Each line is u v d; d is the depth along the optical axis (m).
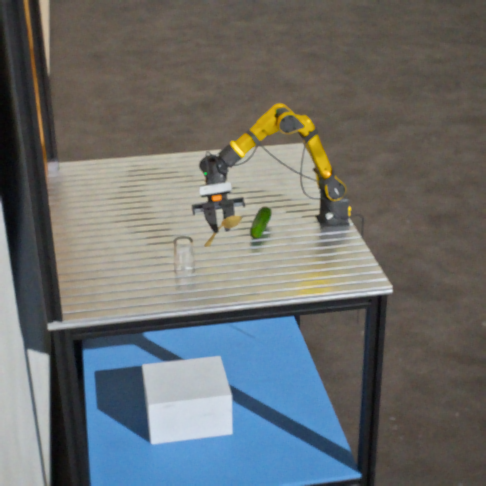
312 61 7.446
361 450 2.925
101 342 3.621
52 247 2.397
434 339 4.035
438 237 4.843
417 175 5.519
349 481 2.964
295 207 3.088
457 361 3.892
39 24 3.158
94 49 7.806
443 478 3.286
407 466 3.342
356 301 2.663
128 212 3.072
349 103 6.597
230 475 2.964
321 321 4.169
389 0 9.089
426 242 4.798
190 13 8.765
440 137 6.027
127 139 6.067
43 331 3.612
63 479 3.307
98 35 8.166
